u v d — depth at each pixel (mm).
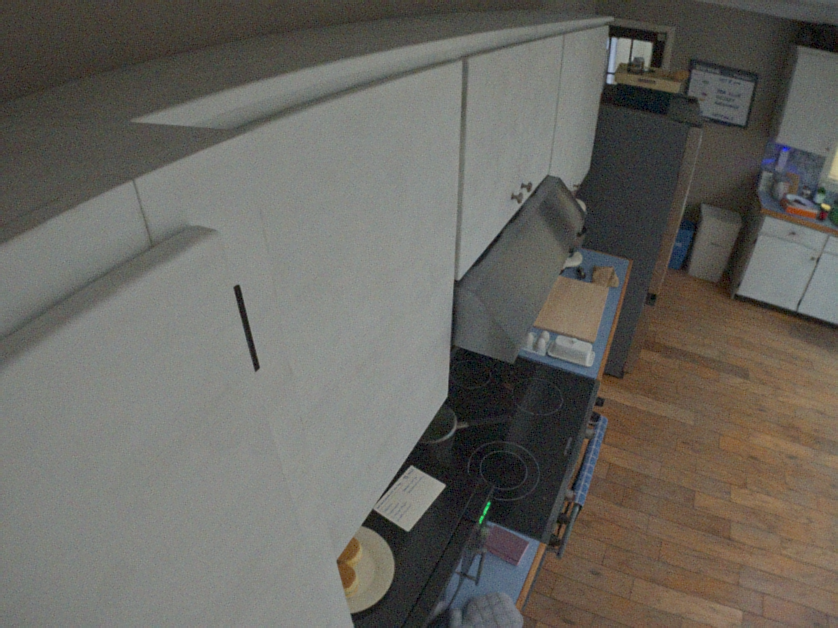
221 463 254
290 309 517
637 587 2005
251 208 253
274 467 302
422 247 784
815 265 3332
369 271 650
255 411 270
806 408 2834
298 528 352
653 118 2229
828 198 3481
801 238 3284
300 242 501
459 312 1027
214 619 280
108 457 185
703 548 2127
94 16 501
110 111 311
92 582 186
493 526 1367
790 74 3005
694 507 2328
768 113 3437
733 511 2278
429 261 826
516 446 1608
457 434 1656
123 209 185
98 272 182
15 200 176
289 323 522
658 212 2464
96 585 188
